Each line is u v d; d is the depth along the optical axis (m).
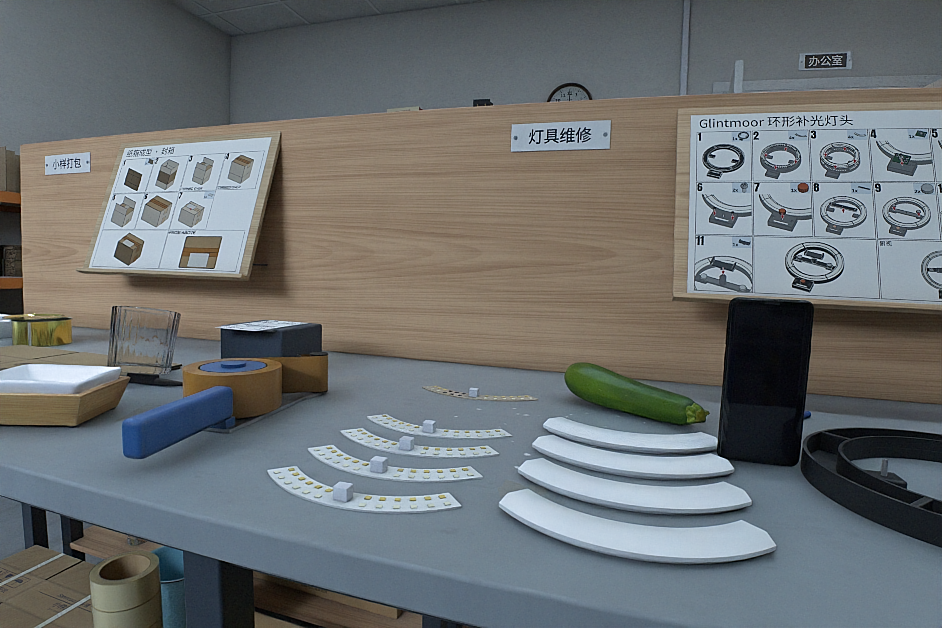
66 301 1.255
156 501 0.359
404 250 0.967
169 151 1.108
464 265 0.934
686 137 0.793
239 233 0.992
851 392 0.762
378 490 0.396
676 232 0.761
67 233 1.238
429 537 0.329
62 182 1.232
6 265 2.265
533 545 0.323
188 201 1.053
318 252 1.023
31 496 0.396
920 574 0.292
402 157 0.955
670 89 3.075
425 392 0.719
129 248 1.069
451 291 0.945
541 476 0.412
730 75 2.970
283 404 0.615
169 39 3.450
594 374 0.661
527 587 0.279
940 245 0.658
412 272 0.965
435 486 0.408
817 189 0.719
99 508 0.372
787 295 0.697
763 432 0.470
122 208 1.106
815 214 0.712
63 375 0.562
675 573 0.295
